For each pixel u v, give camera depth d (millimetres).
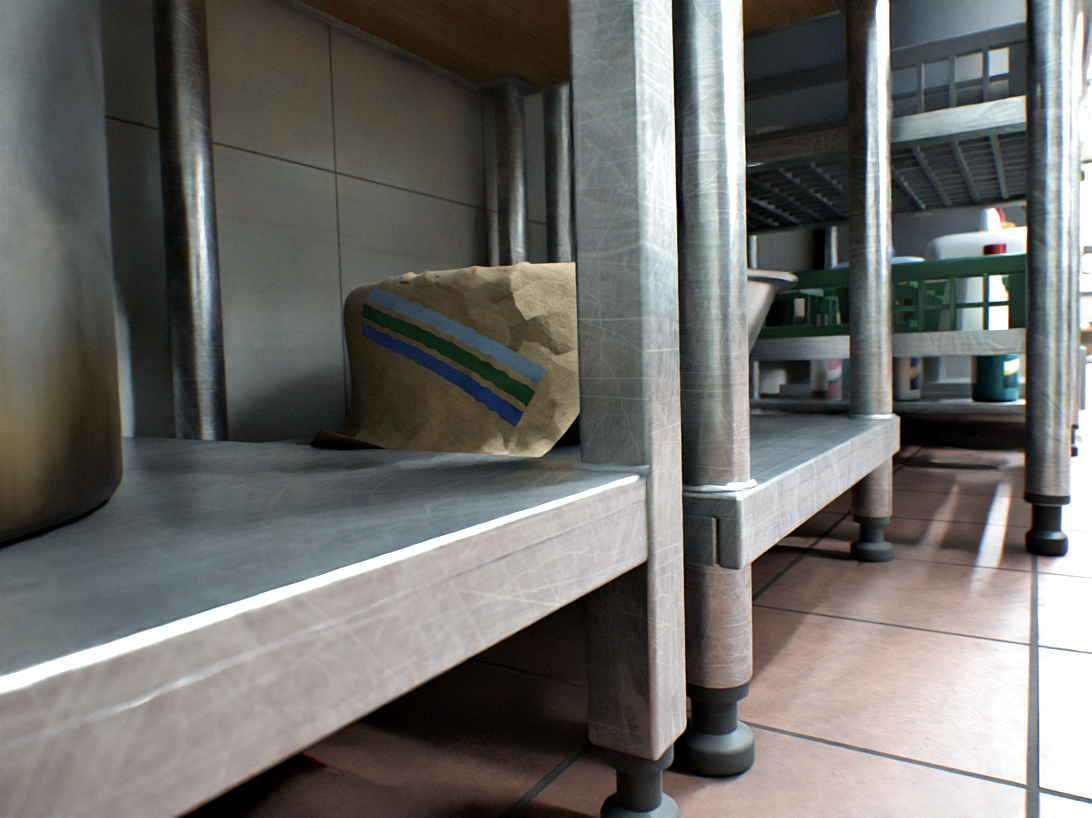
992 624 560
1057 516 738
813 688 463
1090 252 9862
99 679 122
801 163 898
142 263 606
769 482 386
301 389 739
